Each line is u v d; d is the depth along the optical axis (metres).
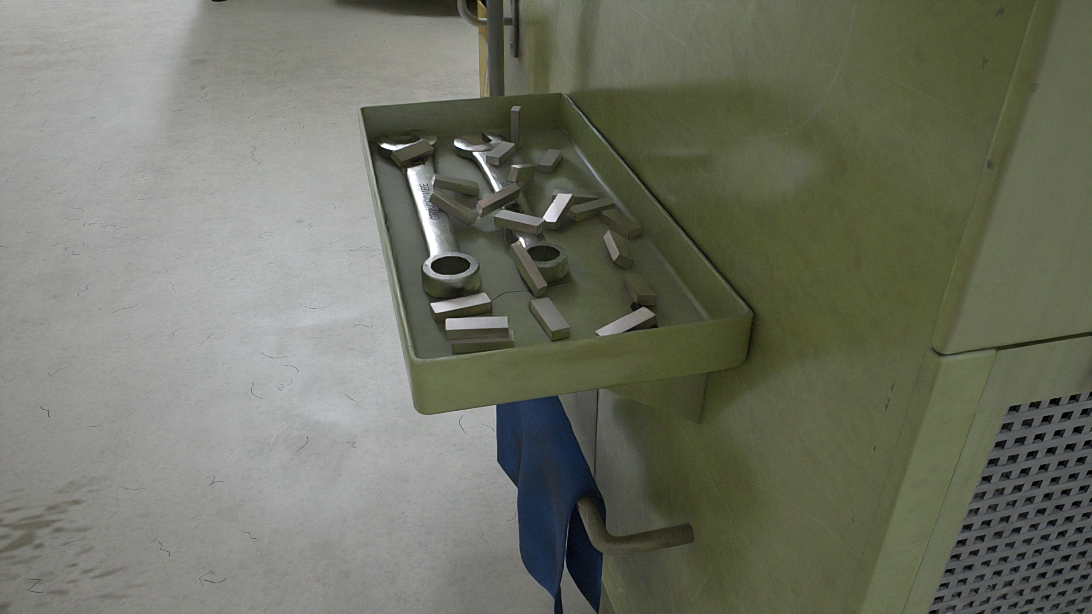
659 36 0.464
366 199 1.760
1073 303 0.269
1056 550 0.355
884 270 0.295
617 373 0.386
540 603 0.912
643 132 0.507
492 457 1.105
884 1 0.277
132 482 1.059
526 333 0.423
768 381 0.390
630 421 0.604
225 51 2.658
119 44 2.711
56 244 1.580
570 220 0.530
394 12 3.106
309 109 2.217
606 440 0.672
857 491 0.329
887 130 0.284
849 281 0.317
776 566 0.406
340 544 0.978
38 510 1.017
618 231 0.515
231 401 1.196
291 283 1.471
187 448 1.113
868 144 0.295
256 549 0.971
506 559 0.962
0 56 2.586
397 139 0.641
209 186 1.805
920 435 0.284
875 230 0.297
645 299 0.437
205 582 0.931
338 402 1.197
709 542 0.486
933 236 0.268
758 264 0.385
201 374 1.248
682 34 0.435
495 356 0.364
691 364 0.395
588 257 0.490
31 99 2.259
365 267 1.520
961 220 0.255
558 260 0.461
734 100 0.388
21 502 1.028
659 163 0.488
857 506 0.330
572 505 0.529
